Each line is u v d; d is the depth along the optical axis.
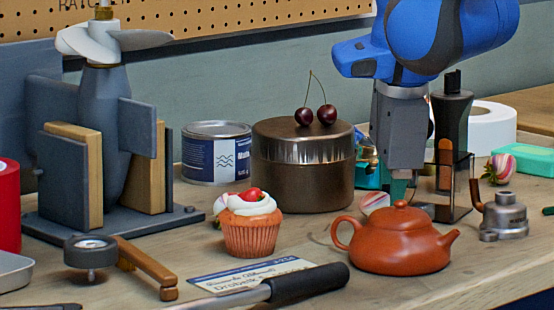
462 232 1.884
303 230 1.886
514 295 1.744
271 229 1.770
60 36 1.916
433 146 2.191
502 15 1.737
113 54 1.849
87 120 1.857
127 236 1.836
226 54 2.280
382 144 1.864
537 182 2.124
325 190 1.954
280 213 1.786
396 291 1.663
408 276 1.713
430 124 1.861
